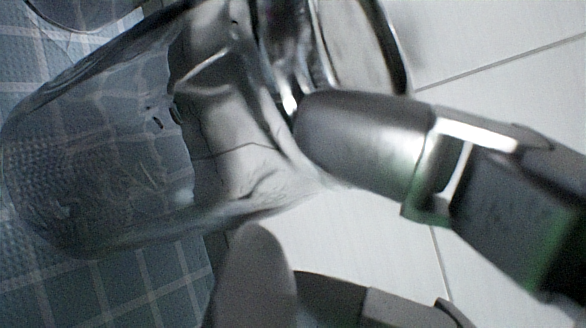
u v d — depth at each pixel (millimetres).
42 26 251
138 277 264
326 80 123
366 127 106
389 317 124
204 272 309
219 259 463
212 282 314
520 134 104
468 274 345
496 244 92
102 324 236
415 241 363
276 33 127
